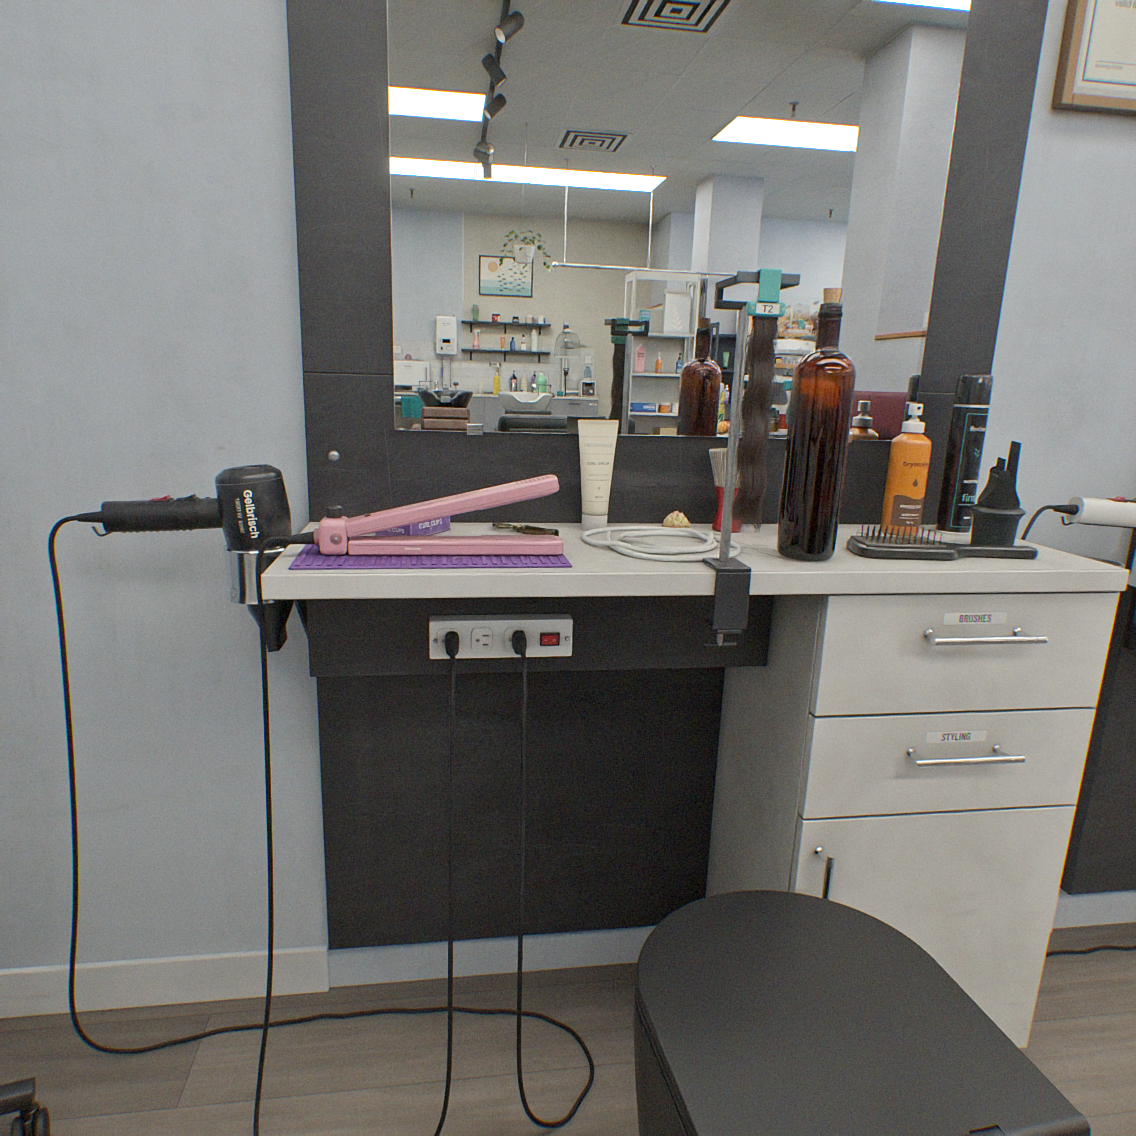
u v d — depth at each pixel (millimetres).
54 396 1122
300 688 1276
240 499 1026
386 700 1273
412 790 1317
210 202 1093
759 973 880
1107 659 1487
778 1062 765
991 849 1117
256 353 1148
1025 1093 739
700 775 1391
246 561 1046
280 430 1178
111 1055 1260
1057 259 1292
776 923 963
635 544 1068
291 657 1262
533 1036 1323
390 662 1081
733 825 1309
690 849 1425
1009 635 1037
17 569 1170
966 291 1253
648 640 1129
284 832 1332
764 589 962
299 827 1333
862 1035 800
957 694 1047
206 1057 1262
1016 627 1036
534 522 1239
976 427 1206
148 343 1124
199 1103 1183
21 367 1107
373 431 1171
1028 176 1252
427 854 1350
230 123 1074
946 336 1266
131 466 1159
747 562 1005
